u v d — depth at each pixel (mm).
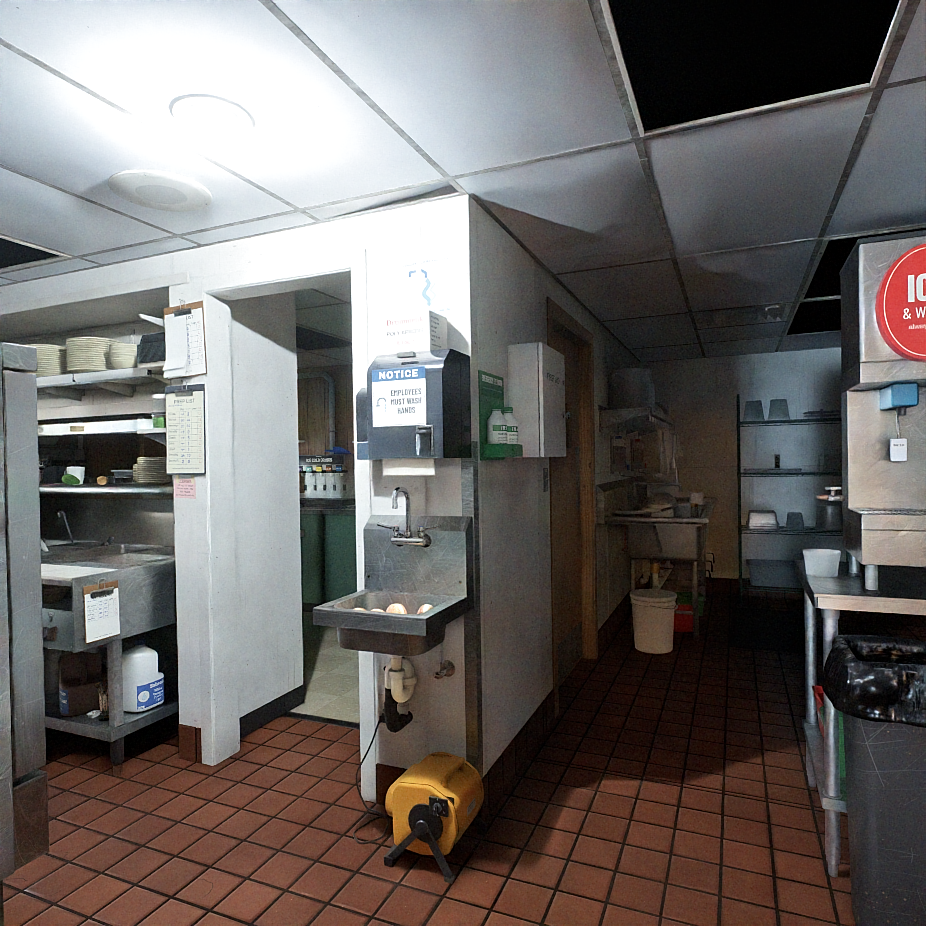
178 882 1965
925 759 1564
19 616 1009
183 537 2780
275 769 2681
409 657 2345
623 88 1602
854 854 1702
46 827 1045
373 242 2375
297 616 3387
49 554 3100
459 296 2241
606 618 4482
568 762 2698
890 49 1466
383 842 2155
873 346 1855
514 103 1650
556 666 3182
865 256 1859
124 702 2796
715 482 5960
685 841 2129
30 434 1028
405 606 2234
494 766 2372
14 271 2998
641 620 4199
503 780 2459
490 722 2362
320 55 1451
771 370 5757
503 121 1738
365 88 1581
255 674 3087
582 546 4089
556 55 1460
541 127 1777
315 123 1743
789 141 1885
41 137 1781
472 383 2239
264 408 3168
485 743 2307
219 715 2751
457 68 1496
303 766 2704
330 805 2394
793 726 3019
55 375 3208
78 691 2759
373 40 1395
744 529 5534
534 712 2864
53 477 4034
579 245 2761
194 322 2709
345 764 2715
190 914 1824
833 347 5542
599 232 2605
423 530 2195
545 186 2163
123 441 7217
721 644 4350
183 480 2771
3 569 986
